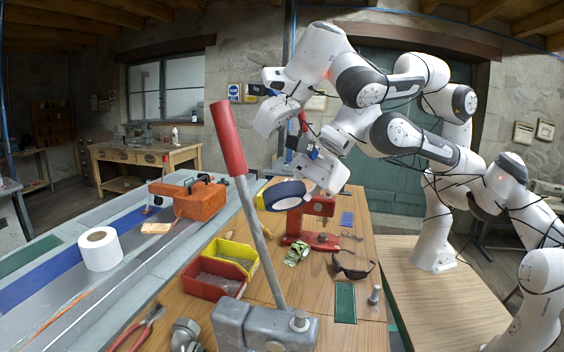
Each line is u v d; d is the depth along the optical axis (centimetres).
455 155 50.1
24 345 30.1
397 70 54.7
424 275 77.2
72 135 379.8
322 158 56.6
